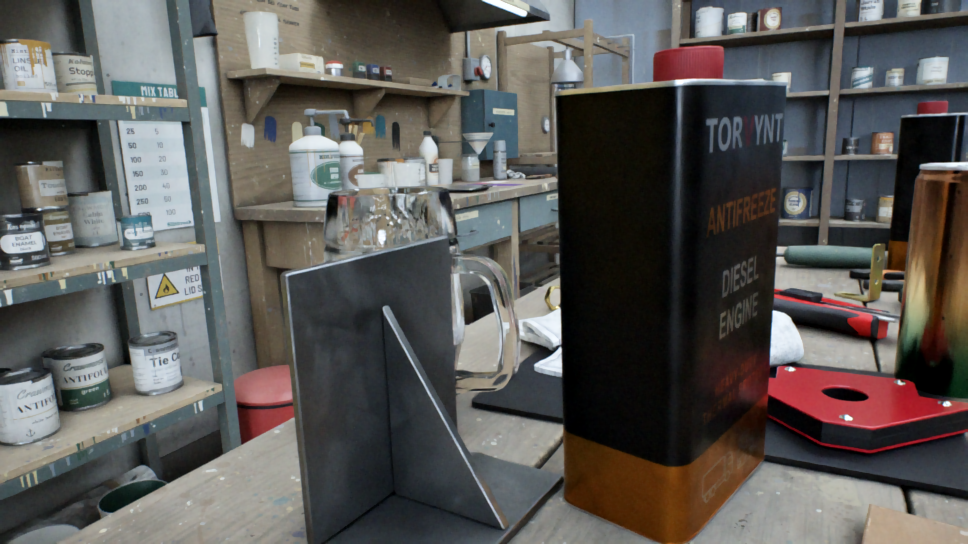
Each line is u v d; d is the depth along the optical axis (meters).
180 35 1.447
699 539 0.276
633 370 0.264
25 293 1.199
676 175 0.234
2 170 1.509
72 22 1.625
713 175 0.244
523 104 3.982
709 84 0.231
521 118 3.970
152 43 1.821
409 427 0.296
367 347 0.285
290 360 0.251
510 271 2.715
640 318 0.256
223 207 2.078
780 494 0.309
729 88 0.244
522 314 0.652
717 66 0.291
